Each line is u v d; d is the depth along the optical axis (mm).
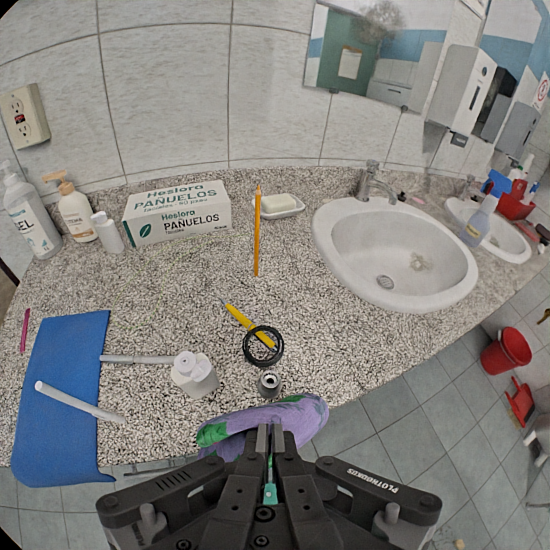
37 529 290
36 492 405
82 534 371
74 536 350
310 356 314
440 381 1089
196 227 456
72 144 321
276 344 322
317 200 634
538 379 947
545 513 428
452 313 397
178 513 56
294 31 326
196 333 316
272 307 366
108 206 440
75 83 244
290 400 203
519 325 1104
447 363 1173
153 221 402
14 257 394
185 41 281
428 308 383
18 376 198
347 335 344
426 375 1115
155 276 379
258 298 375
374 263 672
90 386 225
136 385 247
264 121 464
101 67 250
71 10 144
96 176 395
